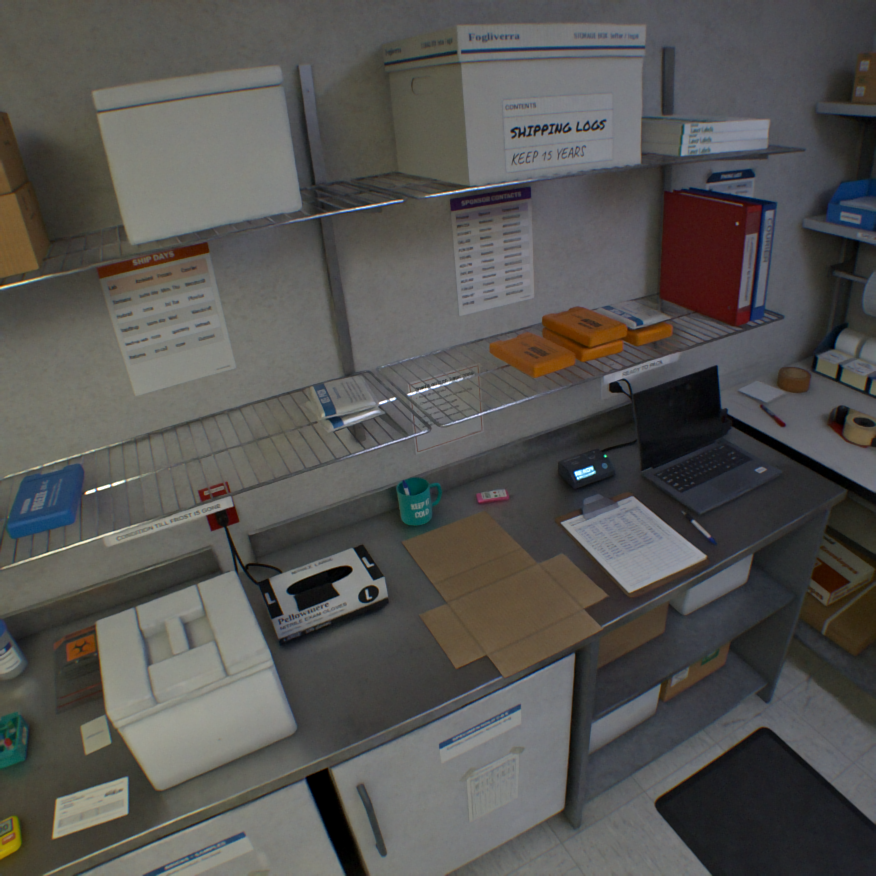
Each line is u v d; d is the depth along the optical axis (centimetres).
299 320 137.7
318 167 123.9
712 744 193.3
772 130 177.7
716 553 142.5
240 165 91.7
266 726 106.1
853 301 219.0
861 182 190.2
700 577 137.7
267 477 149.7
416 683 119.0
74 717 114.7
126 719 91.5
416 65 107.6
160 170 86.8
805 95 178.2
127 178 85.1
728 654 212.2
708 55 156.4
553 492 168.7
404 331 150.6
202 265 123.2
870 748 183.7
